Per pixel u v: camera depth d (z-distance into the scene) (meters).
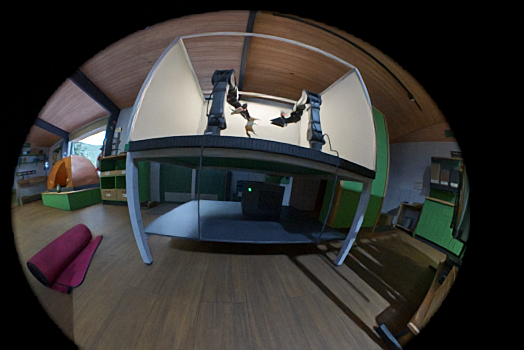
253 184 0.917
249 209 0.974
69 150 1.219
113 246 0.603
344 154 0.669
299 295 0.445
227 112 1.163
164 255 0.667
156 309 0.300
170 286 0.444
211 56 0.605
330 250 0.850
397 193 1.522
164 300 0.357
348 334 0.171
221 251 0.807
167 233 0.547
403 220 1.348
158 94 0.386
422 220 0.746
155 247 0.728
